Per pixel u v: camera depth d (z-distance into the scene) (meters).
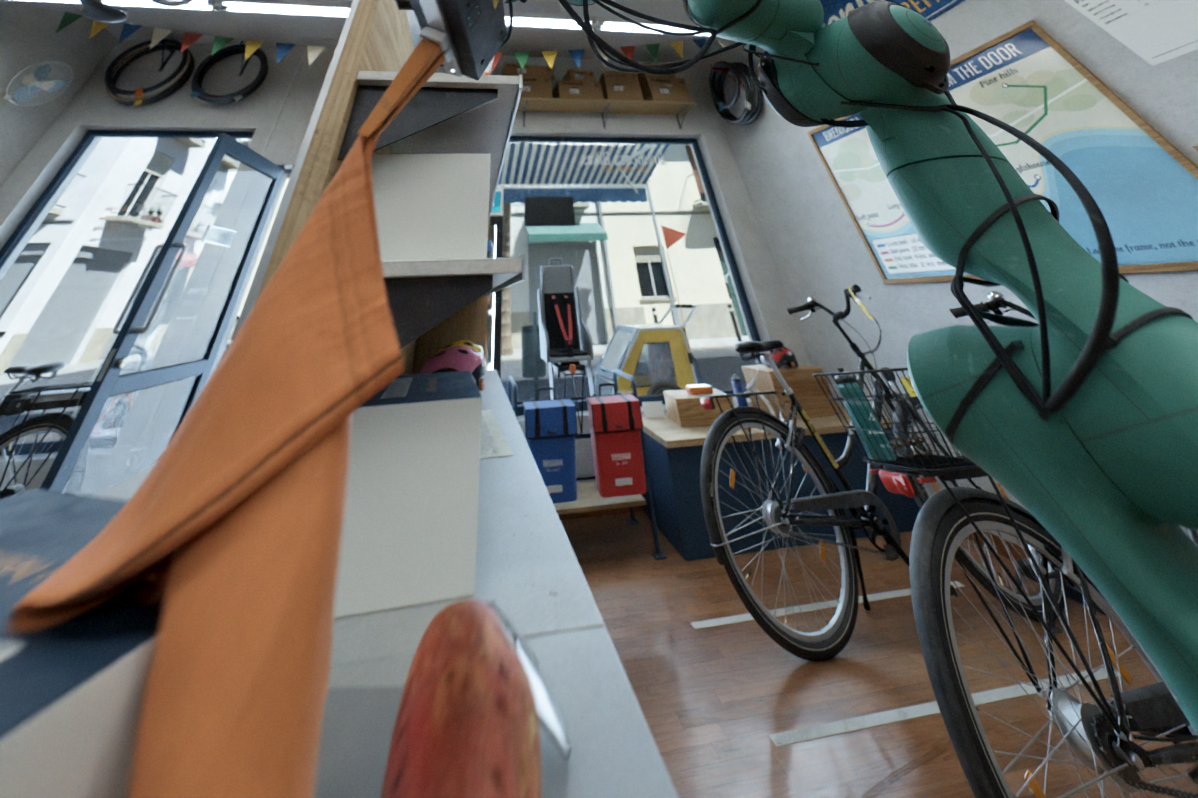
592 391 2.477
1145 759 0.776
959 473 1.040
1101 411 0.281
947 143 0.416
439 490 0.428
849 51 0.456
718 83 4.325
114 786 0.122
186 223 2.372
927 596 0.917
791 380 2.642
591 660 0.315
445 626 0.221
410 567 0.392
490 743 0.180
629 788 0.232
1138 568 0.261
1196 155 1.480
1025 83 1.952
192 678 0.127
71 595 0.141
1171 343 0.273
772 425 1.868
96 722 0.122
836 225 2.925
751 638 1.530
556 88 4.125
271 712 0.124
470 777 0.169
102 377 1.894
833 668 1.396
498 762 0.176
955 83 2.240
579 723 0.269
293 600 0.140
